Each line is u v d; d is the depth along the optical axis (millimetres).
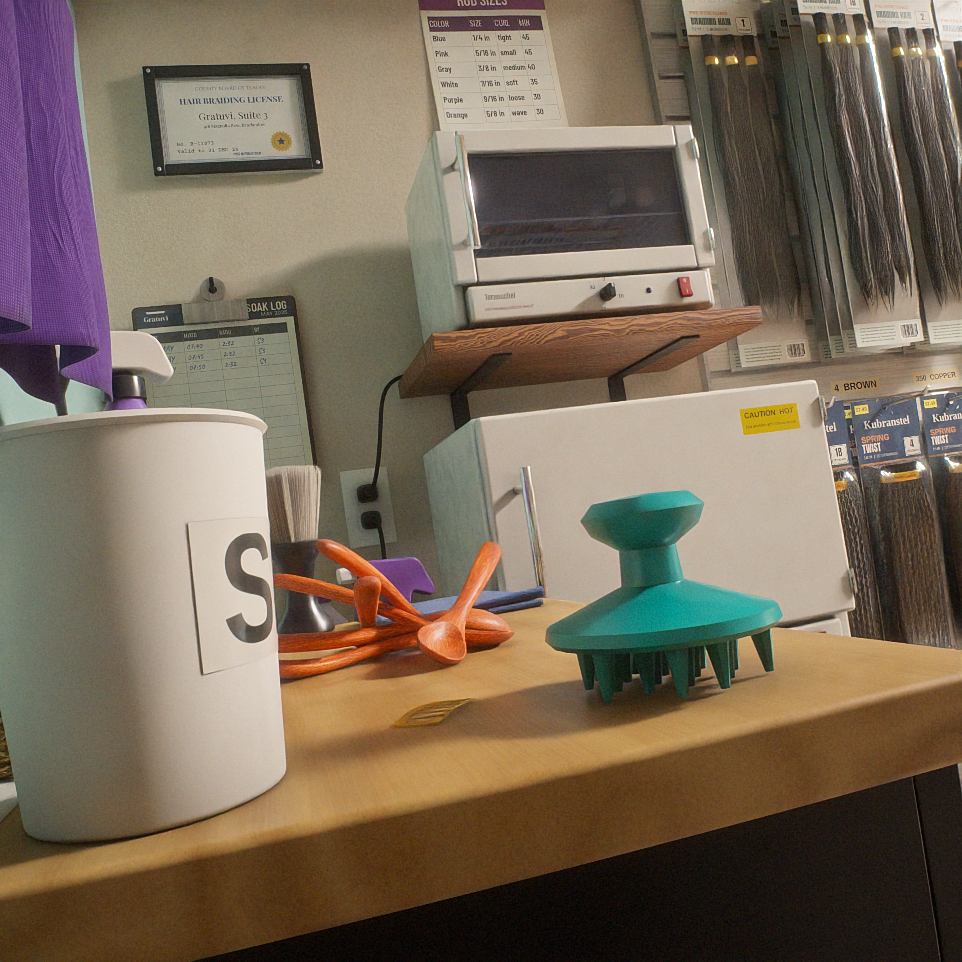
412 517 1256
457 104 1334
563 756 213
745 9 1396
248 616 217
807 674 262
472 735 249
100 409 1043
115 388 613
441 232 1052
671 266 1092
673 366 1335
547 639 283
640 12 1415
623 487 906
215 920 182
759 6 1468
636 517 266
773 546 941
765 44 1463
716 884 226
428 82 1329
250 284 1233
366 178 1290
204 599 206
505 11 1371
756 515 940
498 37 1364
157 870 180
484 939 210
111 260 1190
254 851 185
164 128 1215
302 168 1253
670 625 247
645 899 221
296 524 650
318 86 1286
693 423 933
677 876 223
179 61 1240
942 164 1405
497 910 211
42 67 421
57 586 194
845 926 233
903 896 239
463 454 940
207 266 1221
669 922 221
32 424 193
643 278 1082
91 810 194
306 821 191
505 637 428
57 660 194
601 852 204
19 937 173
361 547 1234
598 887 218
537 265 1048
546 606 601
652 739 216
